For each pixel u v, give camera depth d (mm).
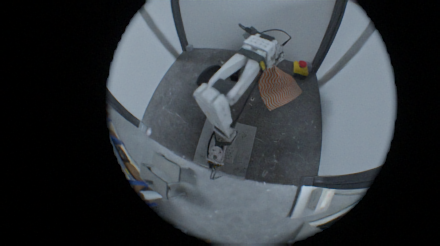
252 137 384
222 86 171
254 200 910
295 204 834
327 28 347
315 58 515
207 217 702
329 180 202
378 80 123
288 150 373
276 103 462
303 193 874
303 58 559
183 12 393
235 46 599
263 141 387
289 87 496
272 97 474
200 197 860
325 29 362
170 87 478
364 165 118
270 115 437
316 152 366
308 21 366
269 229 643
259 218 764
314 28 385
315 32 401
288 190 971
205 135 376
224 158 329
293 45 510
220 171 319
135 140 1020
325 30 366
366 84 179
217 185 978
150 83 417
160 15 279
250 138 382
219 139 303
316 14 316
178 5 331
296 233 523
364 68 183
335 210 628
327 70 440
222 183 998
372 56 134
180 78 507
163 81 496
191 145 360
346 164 194
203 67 545
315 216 673
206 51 615
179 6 344
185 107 431
